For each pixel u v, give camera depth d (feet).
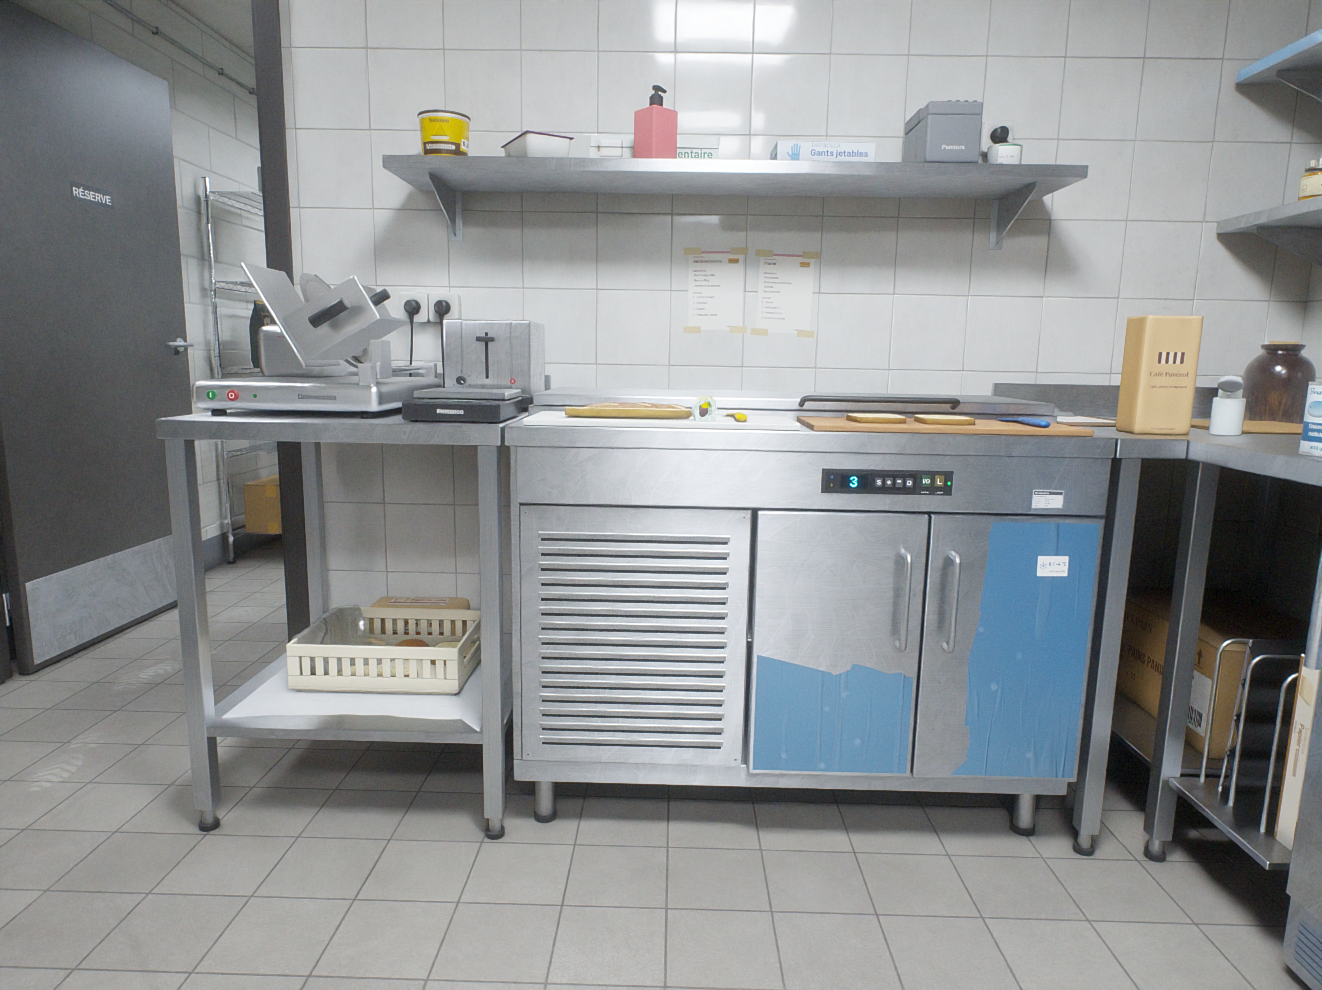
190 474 5.556
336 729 5.796
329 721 5.915
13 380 8.344
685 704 5.782
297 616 7.973
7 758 6.928
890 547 5.463
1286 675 5.224
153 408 10.475
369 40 7.161
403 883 5.397
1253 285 7.353
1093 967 4.759
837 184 6.767
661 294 7.466
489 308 7.514
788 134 7.221
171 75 11.715
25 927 4.926
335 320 5.572
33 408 8.602
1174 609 5.560
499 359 6.530
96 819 6.061
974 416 6.141
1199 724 6.042
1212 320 7.409
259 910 5.112
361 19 7.135
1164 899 5.376
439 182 6.843
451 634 7.395
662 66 7.151
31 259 8.526
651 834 6.000
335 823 6.066
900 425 5.408
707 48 7.120
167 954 4.728
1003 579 5.482
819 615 5.548
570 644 5.727
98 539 9.579
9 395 8.300
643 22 7.095
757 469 5.411
